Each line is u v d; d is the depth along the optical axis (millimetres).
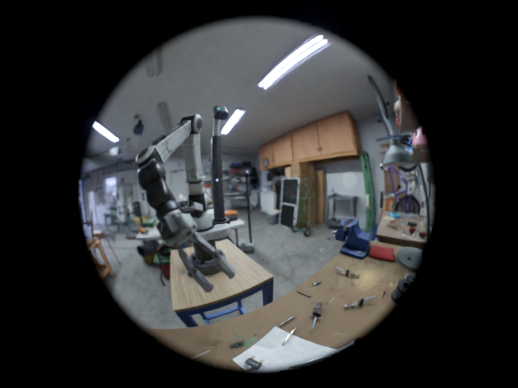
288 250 2068
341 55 548
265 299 413
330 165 3057
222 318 732
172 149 245
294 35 459
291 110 2208
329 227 2791
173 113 1757
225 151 5418
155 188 149
